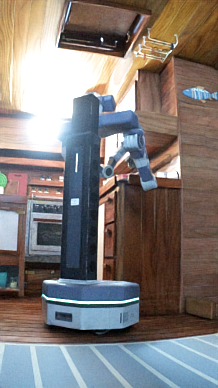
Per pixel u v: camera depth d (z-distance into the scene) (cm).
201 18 211.6
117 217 222.0
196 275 226.0
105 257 240.7
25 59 263.1
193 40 237.5
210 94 258.8
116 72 285.8
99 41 259.9
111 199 231.0
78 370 93.8
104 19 230.2
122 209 221.2
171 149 254.5
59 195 360.8
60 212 316.3
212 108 257.2
